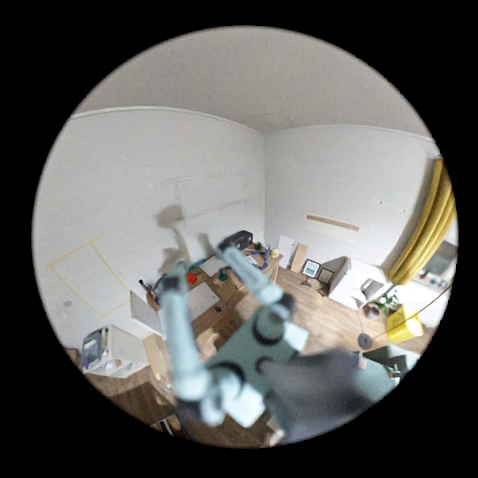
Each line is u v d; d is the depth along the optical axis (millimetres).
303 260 1891
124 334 591
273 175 1632
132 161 488
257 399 157
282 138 1219
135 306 423
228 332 1125
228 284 1009
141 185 618
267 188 1826
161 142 584
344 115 466
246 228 1836
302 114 676
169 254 1000
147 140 496
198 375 143
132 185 562
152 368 535
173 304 266
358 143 622
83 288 327
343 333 831
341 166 903
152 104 337
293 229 1808
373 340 553
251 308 1436
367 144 554
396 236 644
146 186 652
